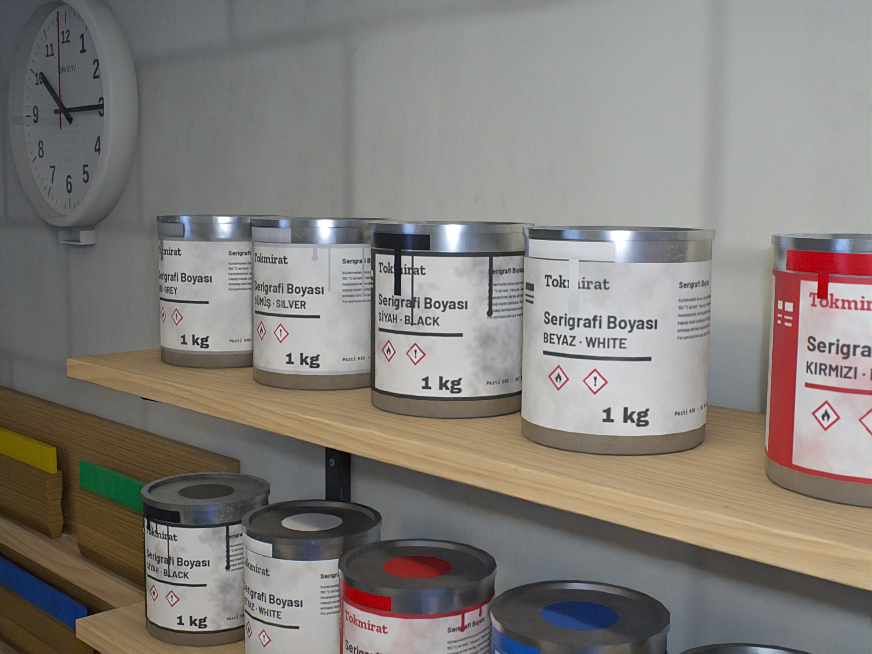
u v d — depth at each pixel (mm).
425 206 994
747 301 768
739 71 760
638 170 826
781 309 551
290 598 847
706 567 808
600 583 749
